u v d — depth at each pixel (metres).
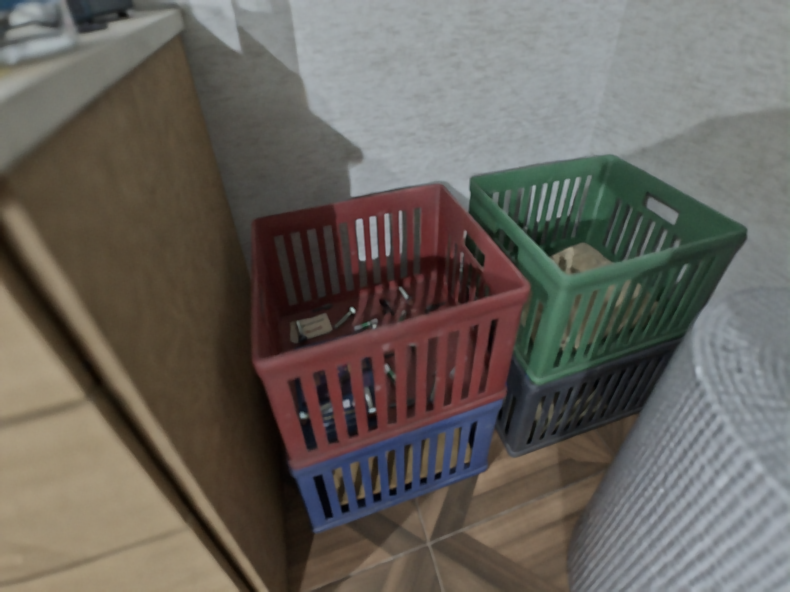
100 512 0.307
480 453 0.774
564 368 0.698
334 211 0.749
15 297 0.199
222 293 0.586
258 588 0.517
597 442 0.865
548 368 0.680
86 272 0.239
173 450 0.320
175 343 0.365
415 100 0.799
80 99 0.251
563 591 0.661
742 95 0.640
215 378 0.472
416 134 0.840
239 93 0.691
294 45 0.677
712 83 0.684
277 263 0.769
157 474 0.318
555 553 0.704
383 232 0.813
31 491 0.271
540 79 0.859
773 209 0.626
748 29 0.611
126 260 0.295
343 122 0.778
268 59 0.676
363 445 0.612
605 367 0.736
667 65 0.759
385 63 0.741
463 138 0.881
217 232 0.623
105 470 0.283
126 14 0.514
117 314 0.268
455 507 0.771
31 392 0.228
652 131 0.819
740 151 0.660
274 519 0.659
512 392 0.784
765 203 0.636
